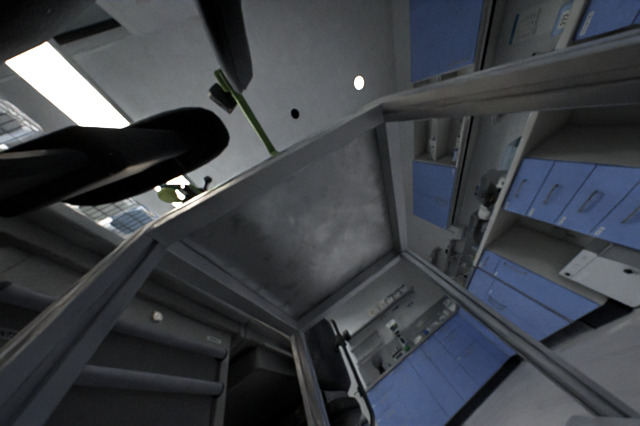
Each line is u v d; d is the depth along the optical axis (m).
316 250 0.463
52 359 0.122
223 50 0.225
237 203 0.277
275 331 0.721
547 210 1.191
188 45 1.354
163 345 0.364
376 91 2.217
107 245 0.331
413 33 1.567
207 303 0.495
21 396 0.105
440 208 2.422
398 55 2.074
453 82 0.207
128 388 0.265
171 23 1.265
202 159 0.272
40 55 0.752
